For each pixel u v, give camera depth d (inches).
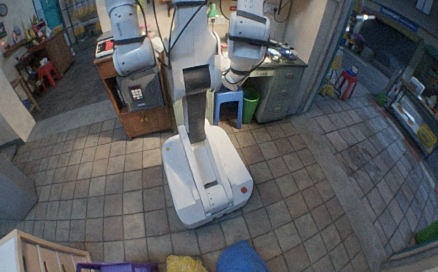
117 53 15.15
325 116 79.77
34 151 51.68
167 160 40.31
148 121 57.38
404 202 44.14
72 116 69.42
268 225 44.33
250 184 38.88
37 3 80.94
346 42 239.07
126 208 44.42
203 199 34.44
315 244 39.51
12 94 42.78
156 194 48.78
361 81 125.64
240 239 41.61
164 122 60.21
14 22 42.80
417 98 62.90
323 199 49.42
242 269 21.07
